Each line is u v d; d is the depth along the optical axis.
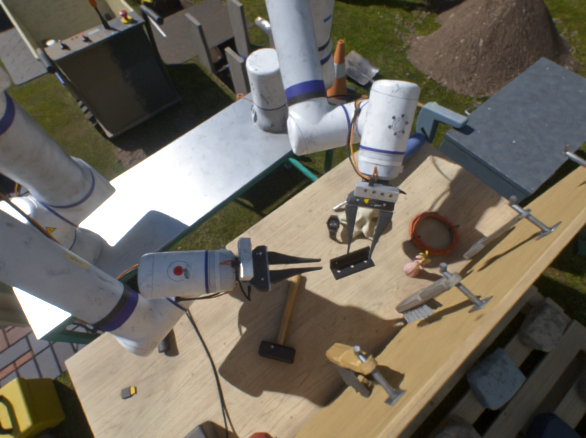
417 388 0.357
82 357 0.893
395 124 0.594
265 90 1.156
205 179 1.228
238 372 0.861
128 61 1.795
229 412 0.817
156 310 0.692
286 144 1.299
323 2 0.886
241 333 0.909
